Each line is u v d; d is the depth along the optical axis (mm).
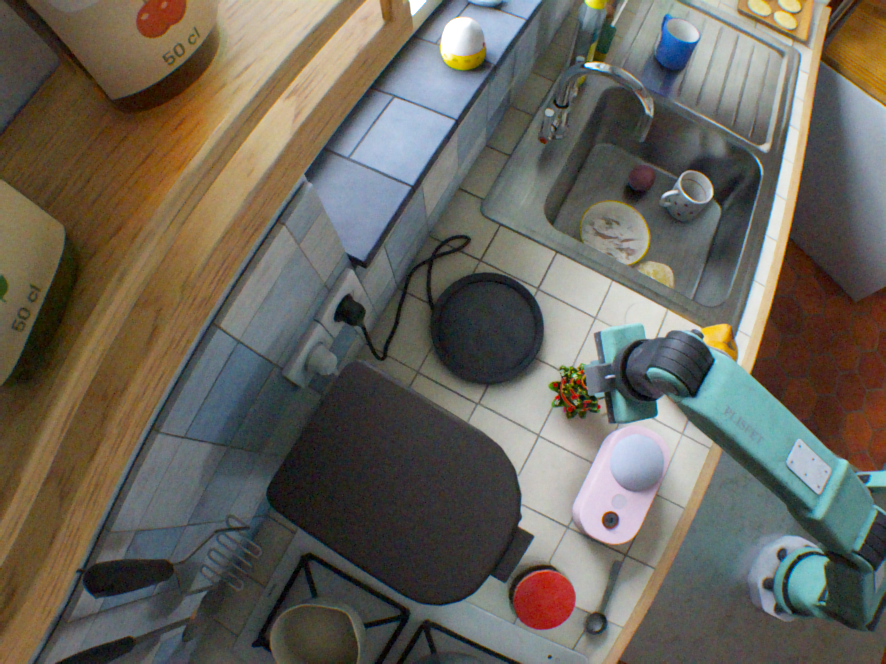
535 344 859
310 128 180
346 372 545
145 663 578
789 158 964
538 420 844
